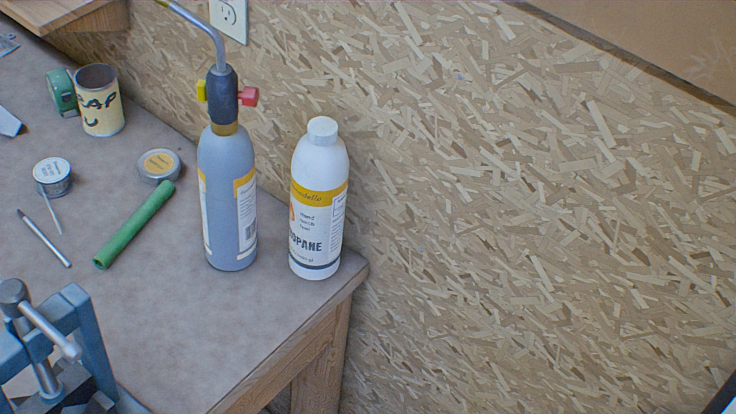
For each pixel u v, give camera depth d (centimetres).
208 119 125.9
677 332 87.0
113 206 121.2
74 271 112.1
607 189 82.5
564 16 72.1
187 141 132.3
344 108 102.9
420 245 108.5
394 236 111.2
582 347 98.6
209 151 98.3
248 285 113.2
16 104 135.2
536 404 111.4
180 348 105.1
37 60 143.9
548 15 75.6
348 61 97.4
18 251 113.6
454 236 102.8
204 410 99.2
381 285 120.1
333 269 114.4
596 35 71.0
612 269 88.2
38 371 82.3
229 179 100.5
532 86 81.5
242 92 94.4
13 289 73.1
